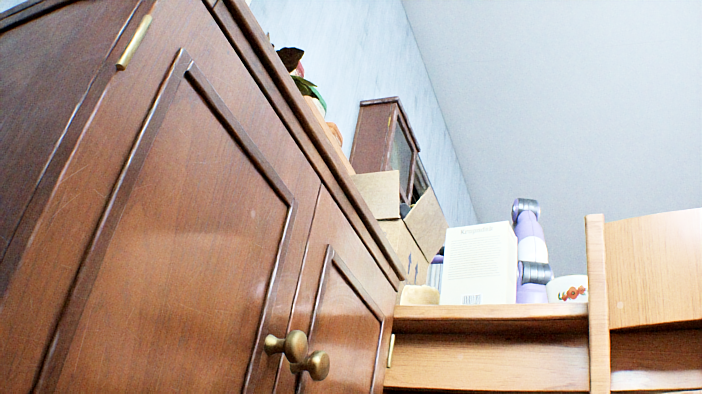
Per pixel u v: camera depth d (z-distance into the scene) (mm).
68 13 412
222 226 411
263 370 446
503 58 2766
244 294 431
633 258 672
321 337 548
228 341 406
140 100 337
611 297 673
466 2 2529
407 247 1040
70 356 272
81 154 291
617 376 702
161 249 347
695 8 2258
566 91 2862
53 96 335
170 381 343
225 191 417
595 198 3577
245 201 442
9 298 241
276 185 481
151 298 335
